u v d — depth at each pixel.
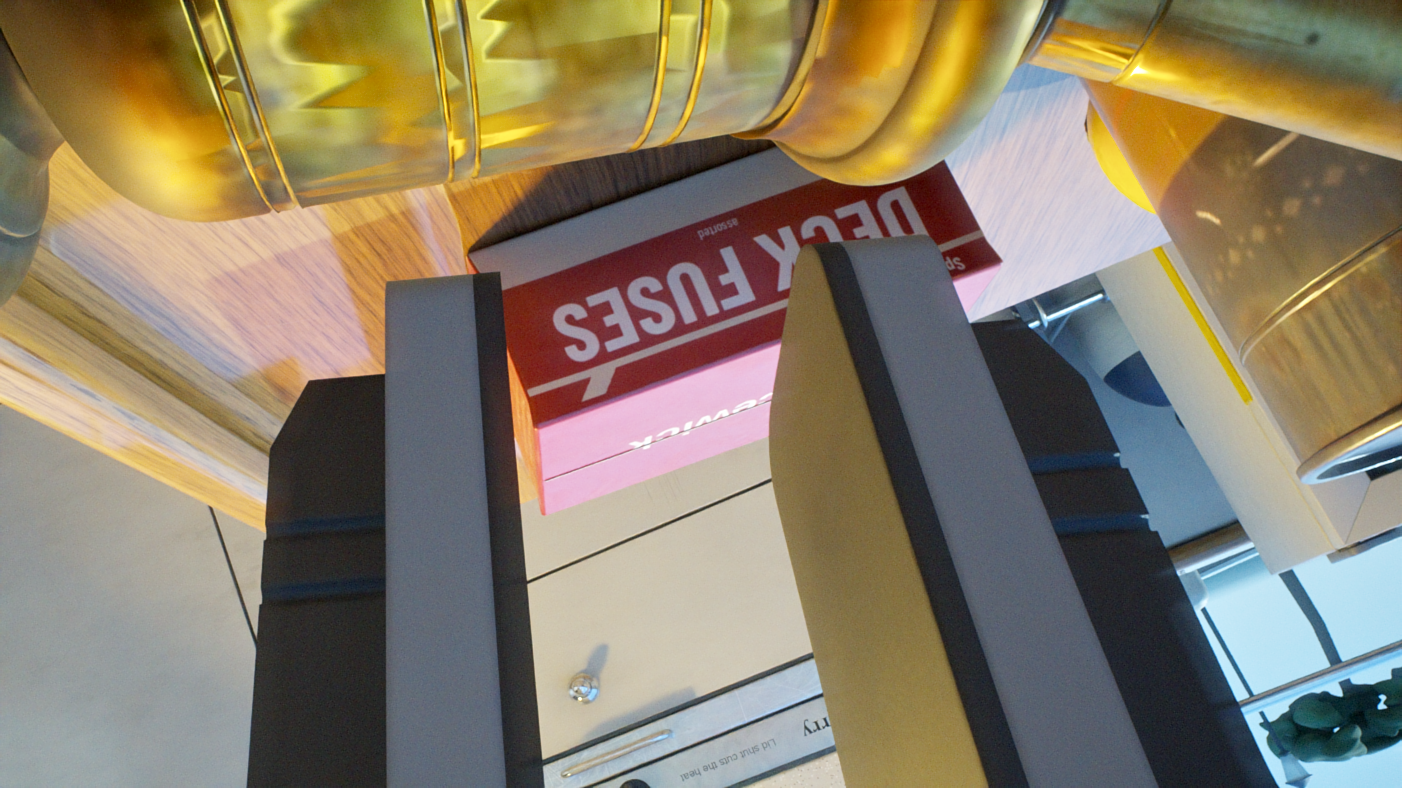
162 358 0.299
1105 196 0.419
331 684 0.059
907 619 0.058
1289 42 0.106
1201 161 0.190
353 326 0.318
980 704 0.052
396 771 0.052
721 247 0.296
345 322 0.314
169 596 1.467
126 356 0.292
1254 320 0.193
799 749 1.282
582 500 0.361
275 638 0.061
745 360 0.292
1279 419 0.203
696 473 1.364
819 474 0.073
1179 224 0.205
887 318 0.065
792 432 0.079
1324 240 0.173
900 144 0.118
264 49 0.100
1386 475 0.973
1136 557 0.060
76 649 1.479
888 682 0.062
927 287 0.067
